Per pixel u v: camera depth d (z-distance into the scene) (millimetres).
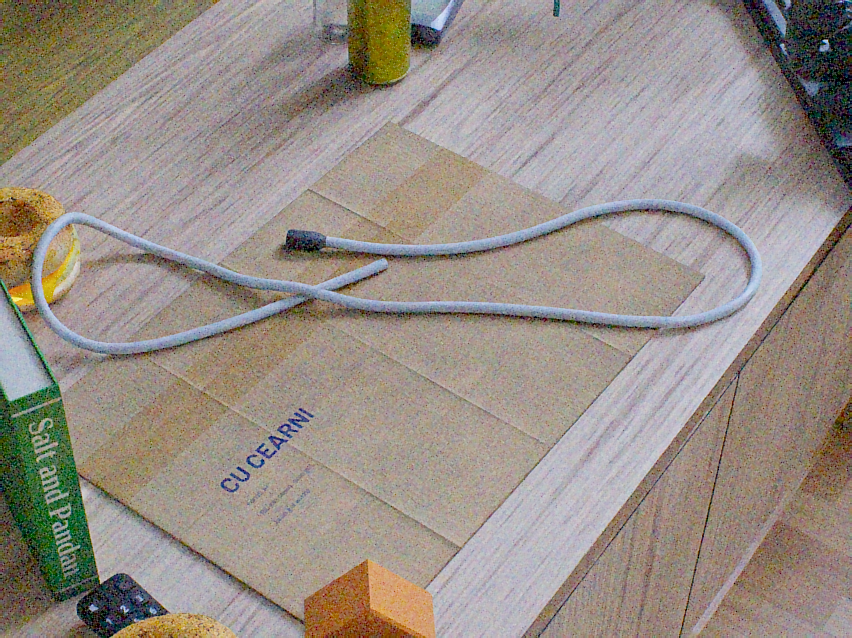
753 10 1491
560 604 1118
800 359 1438
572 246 1286
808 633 1683
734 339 1225
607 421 1169
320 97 1414
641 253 1282
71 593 1057
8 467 1028
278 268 1265
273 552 1083
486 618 1054
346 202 1318
